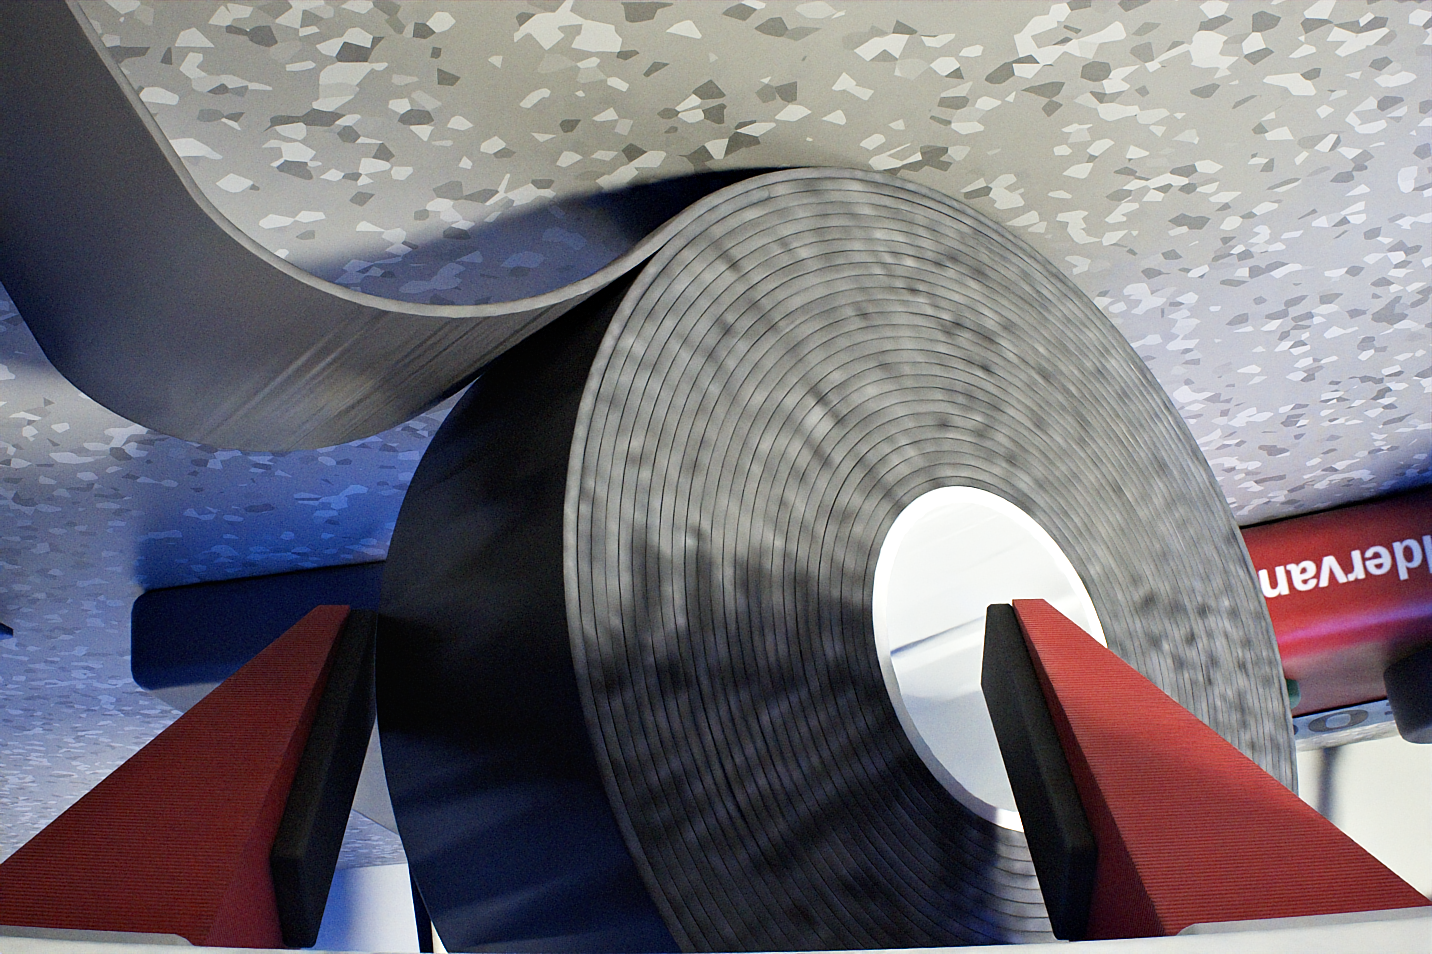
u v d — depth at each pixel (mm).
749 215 136
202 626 227
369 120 135
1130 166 152
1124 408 161
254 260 105
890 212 148
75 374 120
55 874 93
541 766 113
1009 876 129
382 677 129
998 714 128
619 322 123
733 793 115
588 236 156
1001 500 144
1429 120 148
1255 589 166
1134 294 176
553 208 151
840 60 134
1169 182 155
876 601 130
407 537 132
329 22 122
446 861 122
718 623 119
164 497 202
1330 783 428
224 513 209
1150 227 163
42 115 108
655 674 114
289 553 224
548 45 128
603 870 110
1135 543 155
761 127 142
